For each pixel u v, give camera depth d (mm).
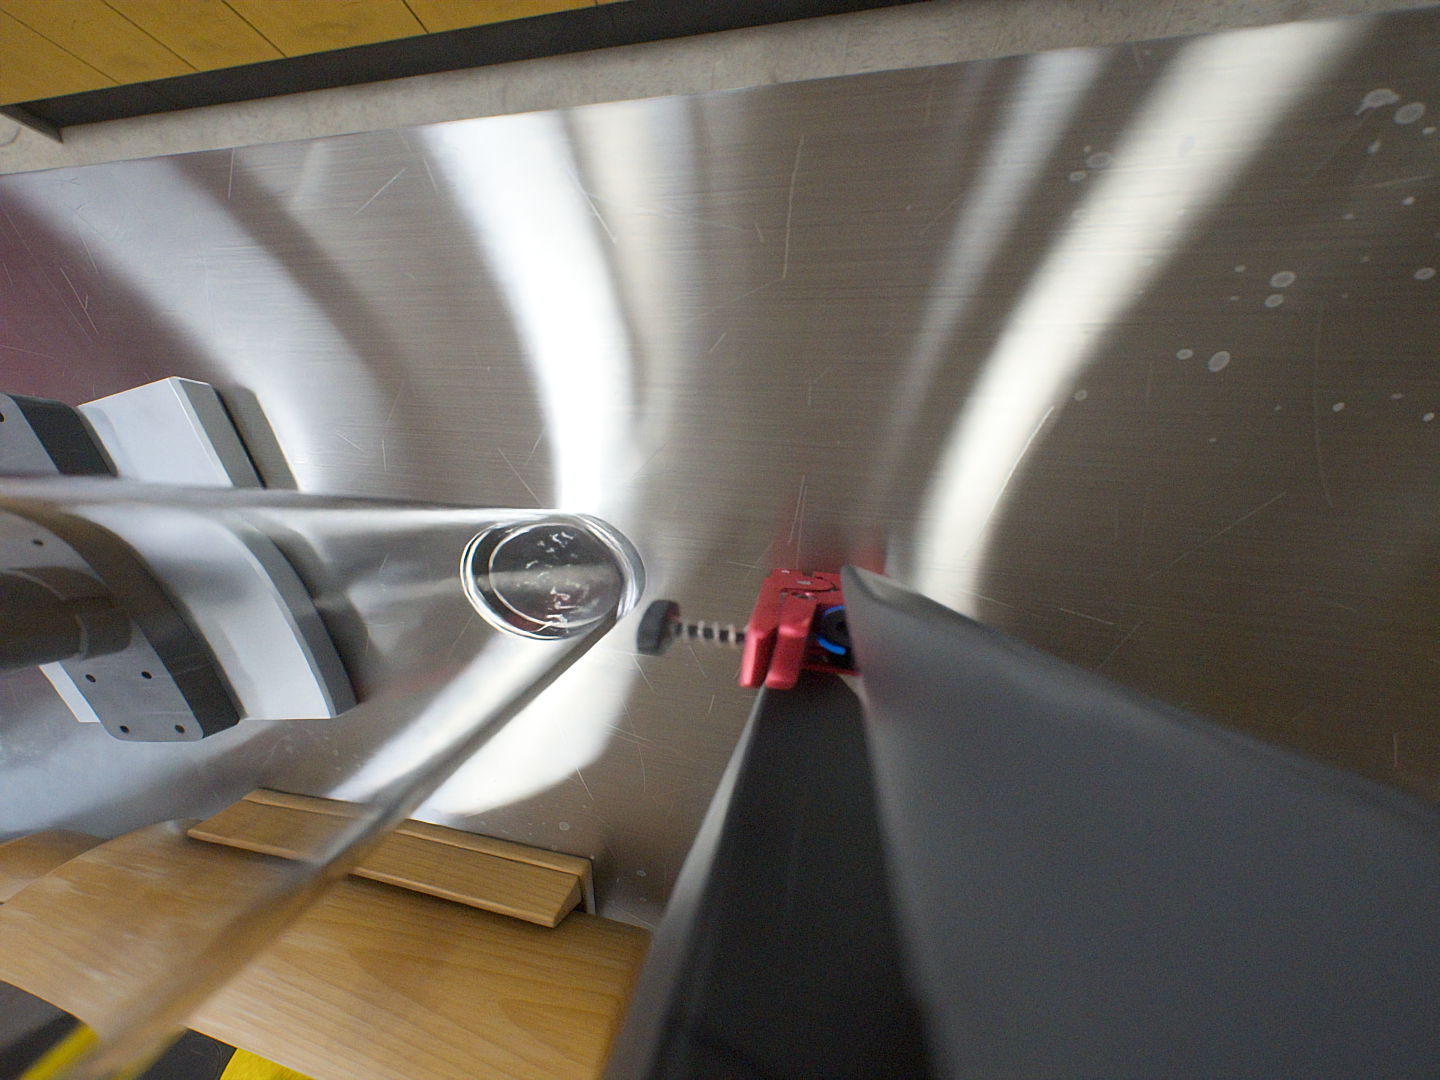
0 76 919
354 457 122
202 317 119
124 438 127
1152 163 69
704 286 89
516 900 139
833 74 735
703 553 108
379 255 102
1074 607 92
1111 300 75
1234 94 64
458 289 100
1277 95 64
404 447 118
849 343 86
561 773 145
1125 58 66
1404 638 81
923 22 691
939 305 81
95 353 132
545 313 98
